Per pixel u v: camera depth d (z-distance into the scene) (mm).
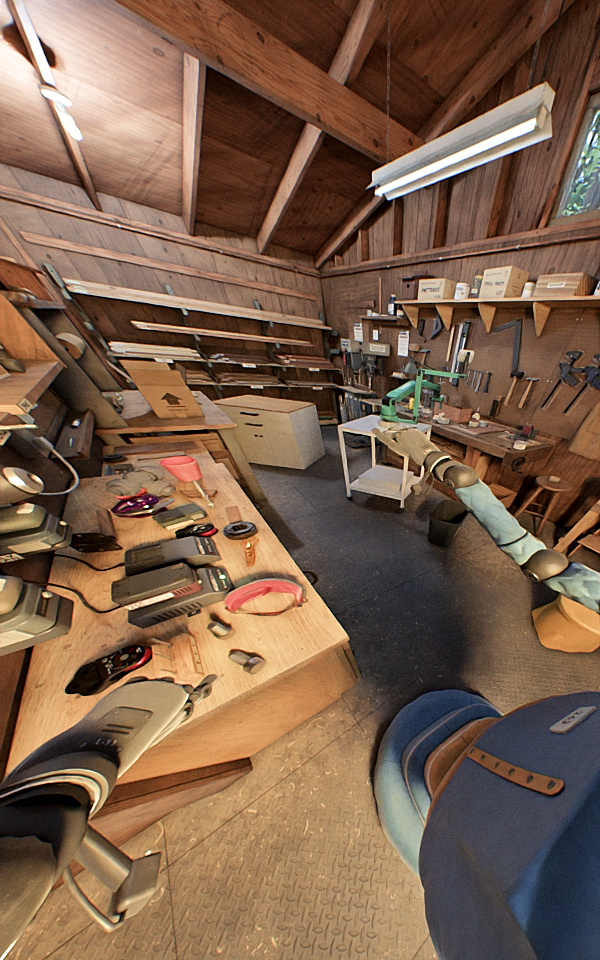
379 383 3539
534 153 1549
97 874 167
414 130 1807
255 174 2105
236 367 3562
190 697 295
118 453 1363
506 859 186
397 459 3087
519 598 1700
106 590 579
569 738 292
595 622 1185
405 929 689
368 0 1199
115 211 2328
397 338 2918
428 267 2267
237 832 791
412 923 698
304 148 1843
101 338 2731
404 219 2309
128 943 634
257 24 1294
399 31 1332
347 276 3030
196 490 936
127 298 2460
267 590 612
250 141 1849
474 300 1884
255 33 1215
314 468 3017
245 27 1194
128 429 1486
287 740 982
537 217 1671
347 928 682
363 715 1074
